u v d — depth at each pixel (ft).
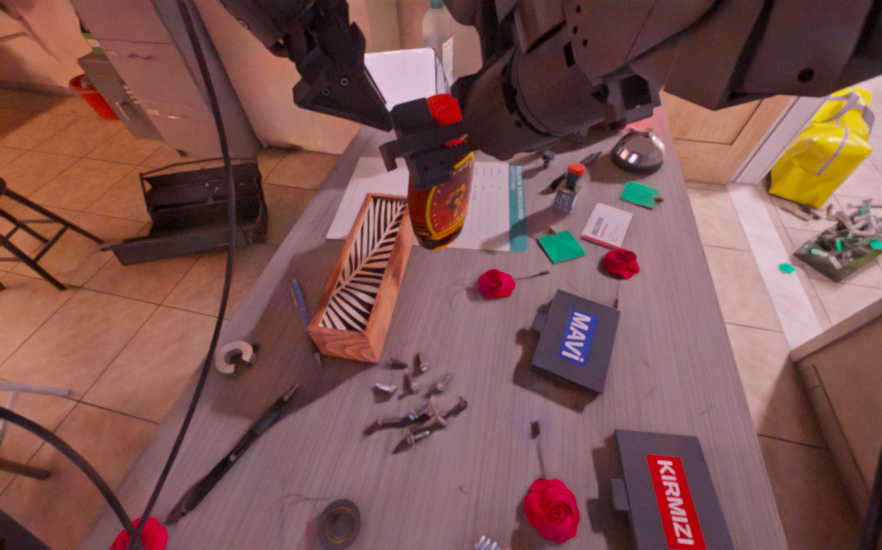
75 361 4.830
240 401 1.277
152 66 6.017
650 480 1.048
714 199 6.392
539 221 1.785
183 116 6.707
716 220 6.072
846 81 0.264
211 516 1.067
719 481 1.082
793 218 6.044
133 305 5.367
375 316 1.244
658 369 1.301
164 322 5.166
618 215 1.781
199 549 1.020
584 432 1.178
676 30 0.323
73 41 8.351
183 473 1.140
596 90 0.492
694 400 1.230
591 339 1.329
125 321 5.197
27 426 0.568
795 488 3.692
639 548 0.953
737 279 5.315
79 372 4.730
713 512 0.996
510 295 1.519
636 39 0.359
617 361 1.324
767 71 0.292
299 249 1.719
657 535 0.969
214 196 6.114
